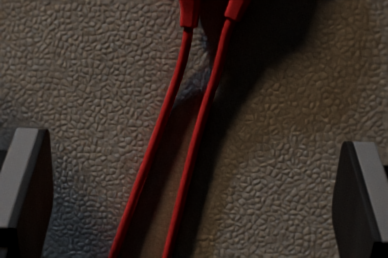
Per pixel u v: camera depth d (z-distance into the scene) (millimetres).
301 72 225
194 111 235
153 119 239
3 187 147
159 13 232
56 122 246
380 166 158
